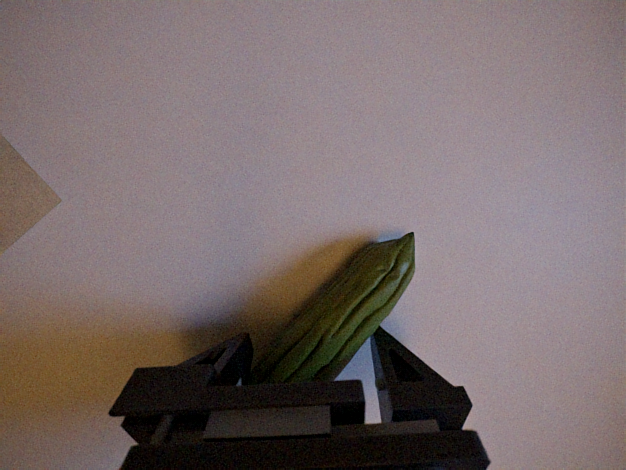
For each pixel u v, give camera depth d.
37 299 0.147
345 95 0.143
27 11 0.127
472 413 0.177
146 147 0.140
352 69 0.141
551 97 0.151
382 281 0.126
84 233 0.144
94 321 0.151
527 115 0.151
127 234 0.145
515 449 0.184
